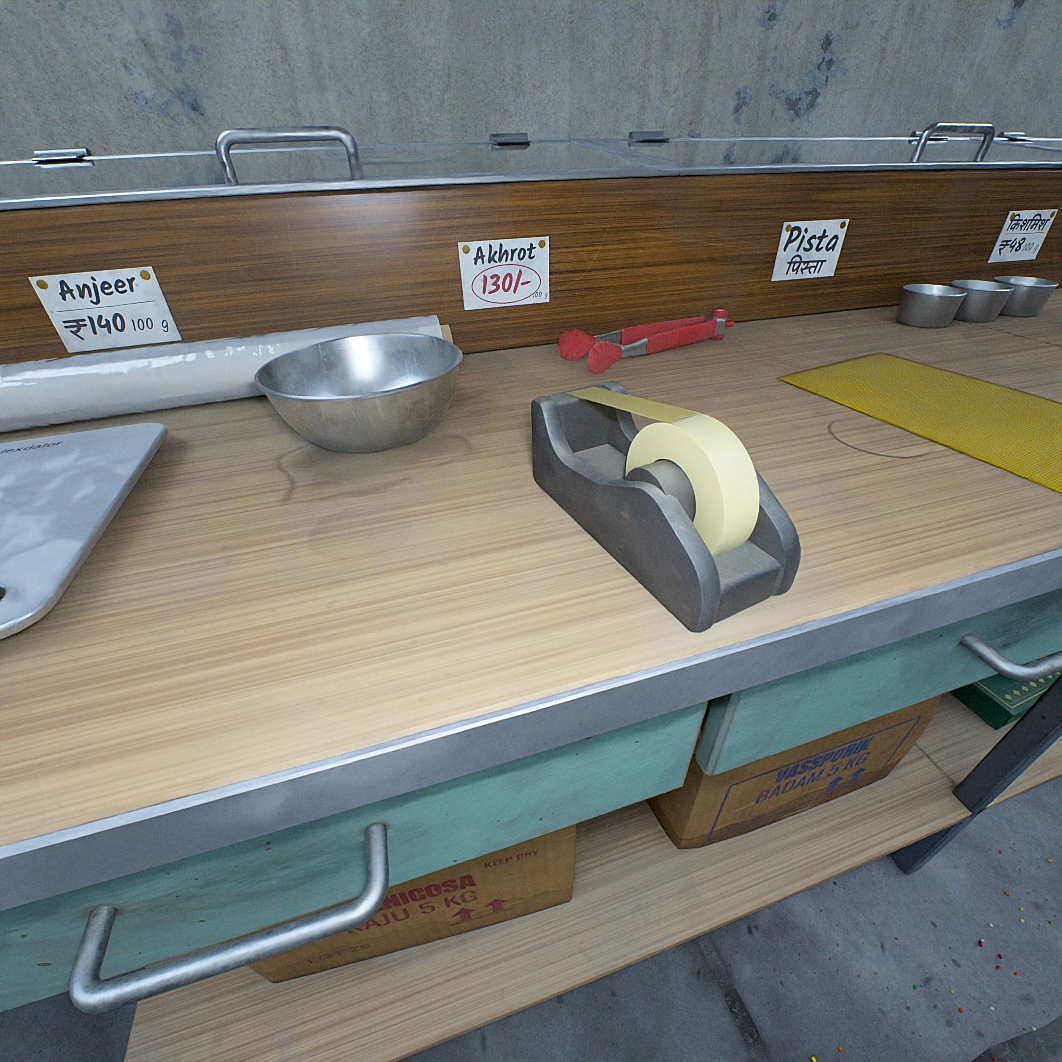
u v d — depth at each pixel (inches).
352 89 24.79
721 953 29.53
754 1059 25.94
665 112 29.30
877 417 14.88
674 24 27.05
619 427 11.59
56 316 16.25
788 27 28.63
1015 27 32.20
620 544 9.44
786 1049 26.08
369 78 24.74
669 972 28.88
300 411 12.46
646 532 8.53
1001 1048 25.80
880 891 31.71
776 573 8.45
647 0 26.14
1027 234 25.93
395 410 12.69
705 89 29.22
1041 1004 27.00
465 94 26.19
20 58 20.98
